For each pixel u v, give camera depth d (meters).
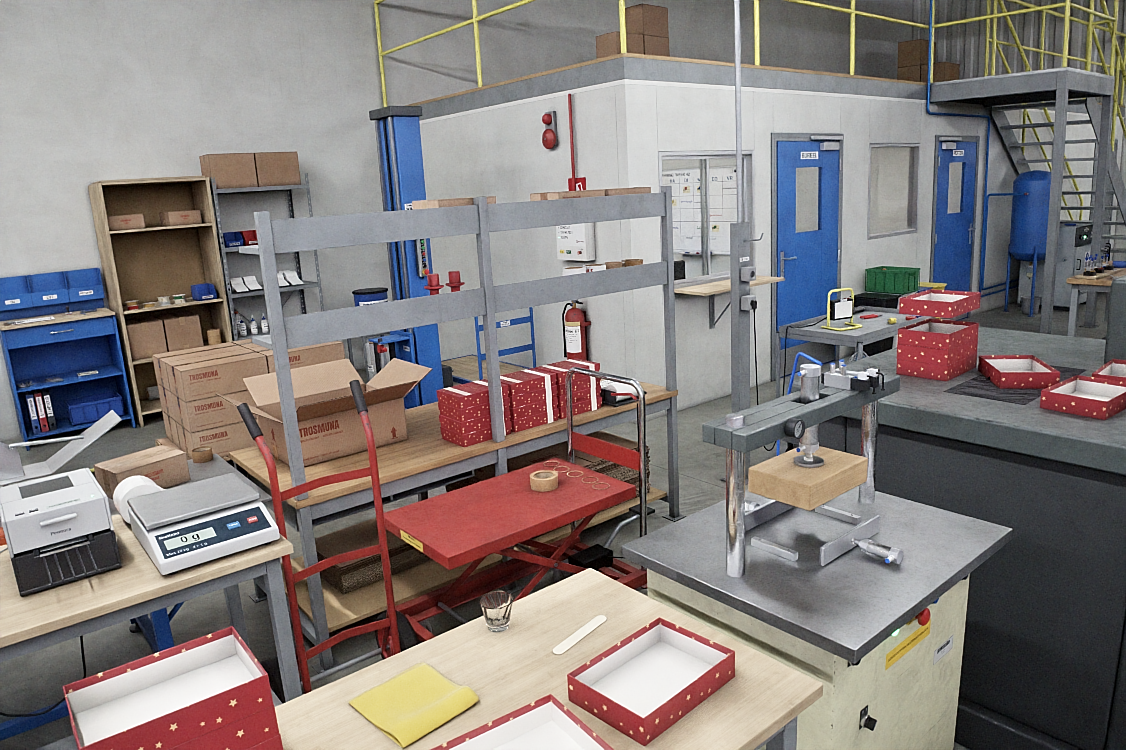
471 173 6.863
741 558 1.681
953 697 1.936
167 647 2.723
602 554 3.290
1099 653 2.038
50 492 1.961
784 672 1.383
